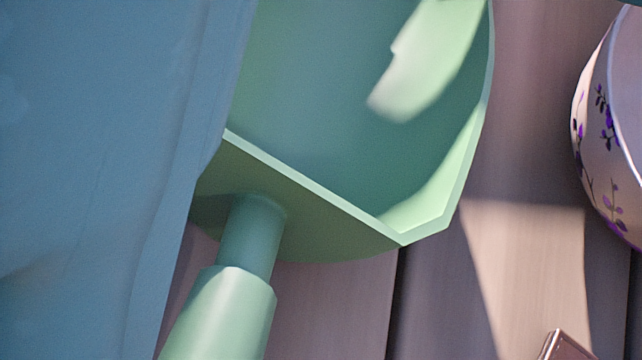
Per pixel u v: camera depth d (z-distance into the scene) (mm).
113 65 53
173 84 57
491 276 482
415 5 477
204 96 62
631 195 461
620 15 470
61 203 56
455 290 474
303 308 447
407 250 472
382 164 447
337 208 402
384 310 460
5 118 51
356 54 471
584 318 495
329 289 453
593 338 494
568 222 503
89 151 56
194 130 63
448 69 458
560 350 479
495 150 497
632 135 516
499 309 480
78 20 50
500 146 499
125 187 59
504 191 494
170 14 54
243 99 451
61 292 62
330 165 452
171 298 428
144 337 71
